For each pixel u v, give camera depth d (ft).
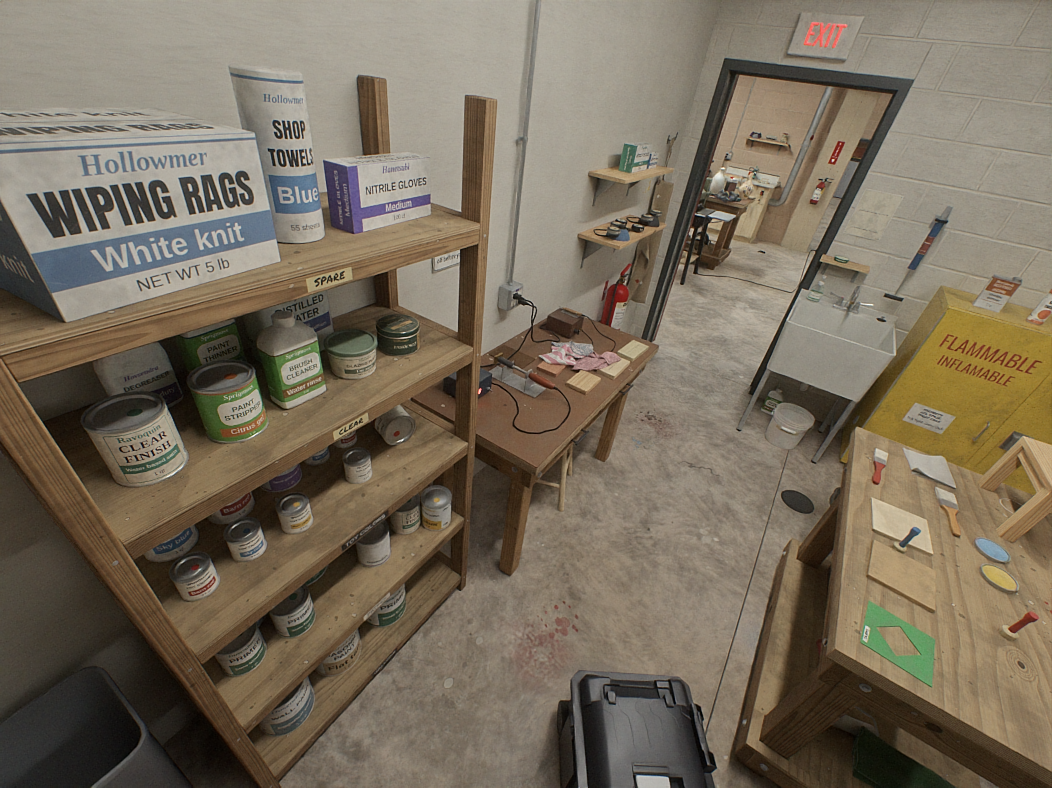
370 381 3.625
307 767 4.844
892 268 9.302
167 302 2.029
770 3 8.584
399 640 5.614
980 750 3.444
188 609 3.205
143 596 2.509
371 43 3.628
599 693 4.690
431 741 5.155
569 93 6.081
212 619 3.170
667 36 7.712
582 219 7.889
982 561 4.525
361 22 3.499
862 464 5.559
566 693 5.718
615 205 8.790
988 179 8.034
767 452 10.140
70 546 3.320
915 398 8.779
